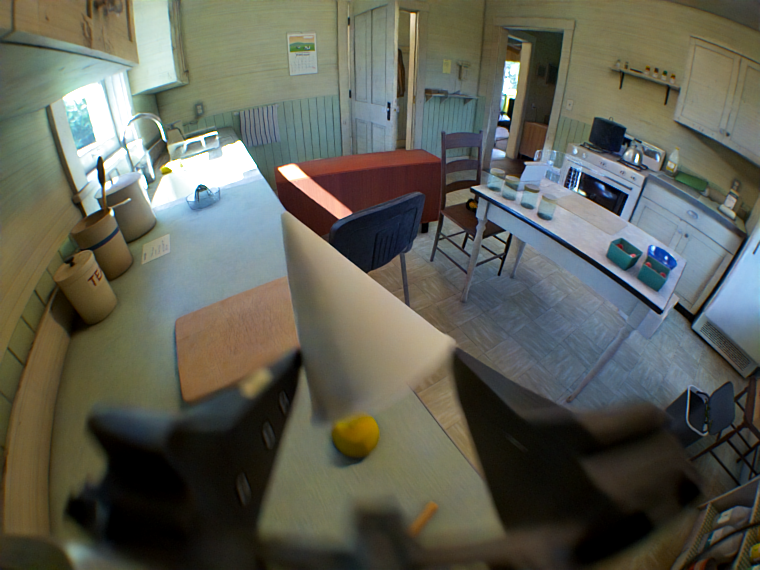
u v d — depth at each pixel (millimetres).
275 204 833
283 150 2689
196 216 796
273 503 265
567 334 1627
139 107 1259
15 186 268
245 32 1787
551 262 2210
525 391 82
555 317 1740
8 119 207
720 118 1046
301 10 1882
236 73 1989
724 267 1265
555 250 1125
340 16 2066
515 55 6427
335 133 2867
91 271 414
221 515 54
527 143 4278
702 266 1442
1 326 211
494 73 3010
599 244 1006
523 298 1876
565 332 1640
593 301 1856
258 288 516
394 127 2287
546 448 58
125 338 426
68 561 58
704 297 1467
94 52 208
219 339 422
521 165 4308
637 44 1480
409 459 315
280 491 277
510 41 3566
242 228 725
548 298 1878
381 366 100
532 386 1367
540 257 2259
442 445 328
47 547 55
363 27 2020
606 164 1905
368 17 1895
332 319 109
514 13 2336
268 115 2339
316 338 110
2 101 124
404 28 3378
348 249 1095
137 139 1155
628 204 1858
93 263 423
